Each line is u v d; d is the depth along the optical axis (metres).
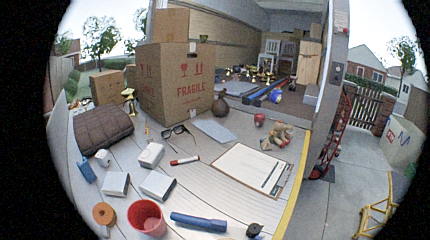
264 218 0.352
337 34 0.613
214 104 1.012
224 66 3.258
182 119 0.910
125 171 0.439
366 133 2.488
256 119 0.904
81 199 0.204
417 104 1.294
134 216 0.237
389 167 1.299
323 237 0.711
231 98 1.436
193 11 2.034
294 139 0.809
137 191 0.373
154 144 0.595
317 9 3.258
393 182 0.511
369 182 1.187
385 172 1.237
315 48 2.226
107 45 5.241
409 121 1.473
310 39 2.330
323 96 0.754
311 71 2.382
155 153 0.540
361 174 1.376
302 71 2.470
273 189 0.465
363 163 1.583
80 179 0.281
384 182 1.065
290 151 0.700
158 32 0.733
